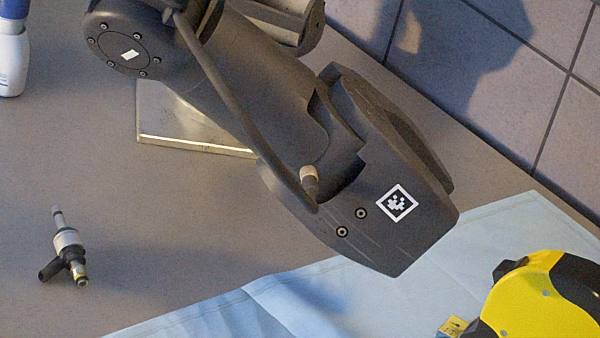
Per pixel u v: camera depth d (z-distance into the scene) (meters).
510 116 1.406
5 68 1.267
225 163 1.280
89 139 1.264
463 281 1.215
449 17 1.436
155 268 1.141
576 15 1.326
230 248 1.183
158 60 0.937
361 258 1.012
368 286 1.182
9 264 1.105
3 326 1.048
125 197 1.207
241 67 0.955
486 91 1.422
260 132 0.976
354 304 1.159
